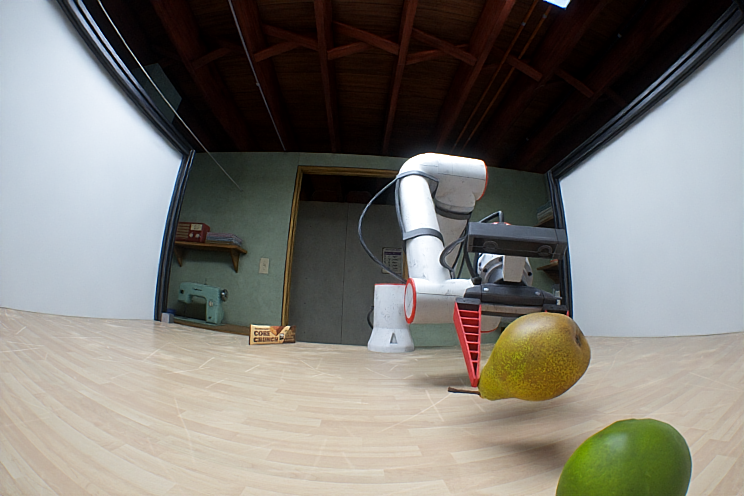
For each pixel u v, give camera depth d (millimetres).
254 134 2392
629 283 750
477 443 220
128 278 729
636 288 715
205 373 380
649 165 672
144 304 811
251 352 637
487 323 491
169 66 1437
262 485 134
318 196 3411
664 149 601
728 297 362
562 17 1079
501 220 367
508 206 2350
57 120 361
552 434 211
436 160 740
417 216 604
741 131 309
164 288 904
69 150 430
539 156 2619
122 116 627
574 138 2143
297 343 903
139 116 714
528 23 1226
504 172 2435
